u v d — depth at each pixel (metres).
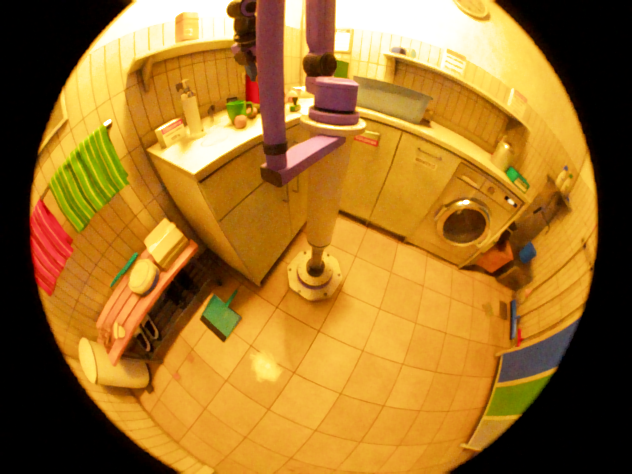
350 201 1.294
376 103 0.795
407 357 0.742
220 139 0.471
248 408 0.515
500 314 0.784
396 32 0.616
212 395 0.522
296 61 1.082
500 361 0.430
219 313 0.887
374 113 0.791
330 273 1.020
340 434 0.423
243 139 0.460
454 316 0.879
